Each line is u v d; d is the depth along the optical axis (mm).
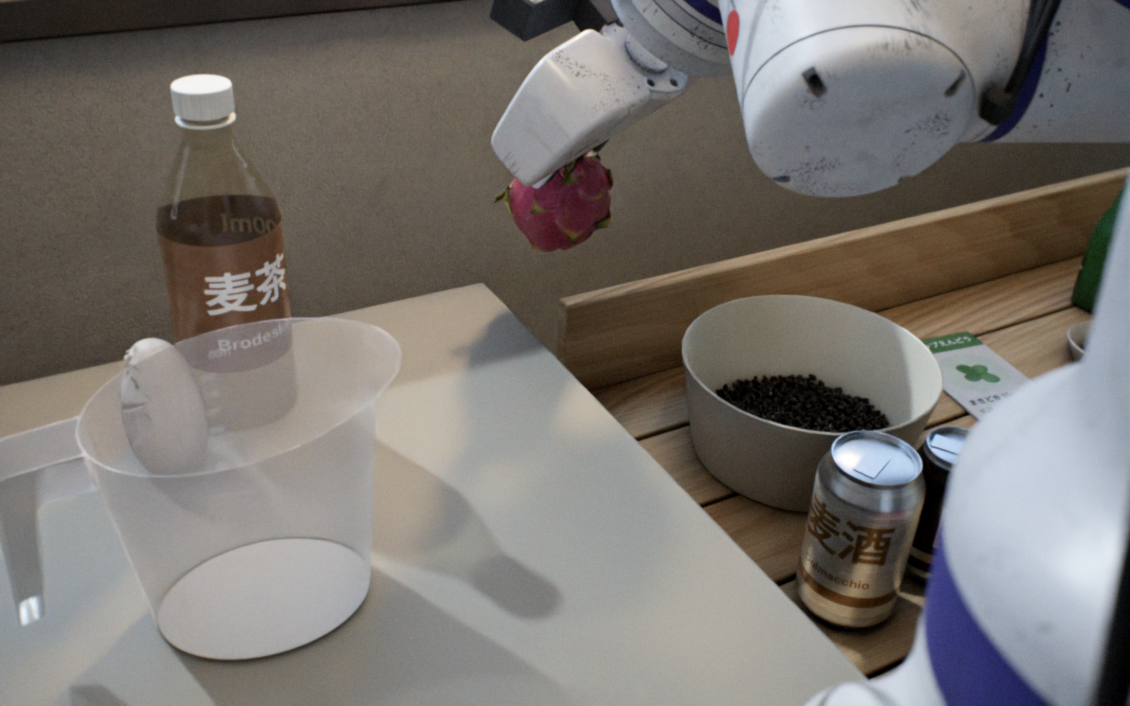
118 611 560
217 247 621
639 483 668
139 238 893
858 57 452
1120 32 478
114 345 927
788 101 468
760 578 603
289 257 968
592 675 540
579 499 653
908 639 738
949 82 464
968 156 1358
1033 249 1199
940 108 476
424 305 838
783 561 797
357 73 918
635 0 617
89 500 631
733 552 620
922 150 500
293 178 934
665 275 964
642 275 1185
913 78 459
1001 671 201
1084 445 206
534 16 649
